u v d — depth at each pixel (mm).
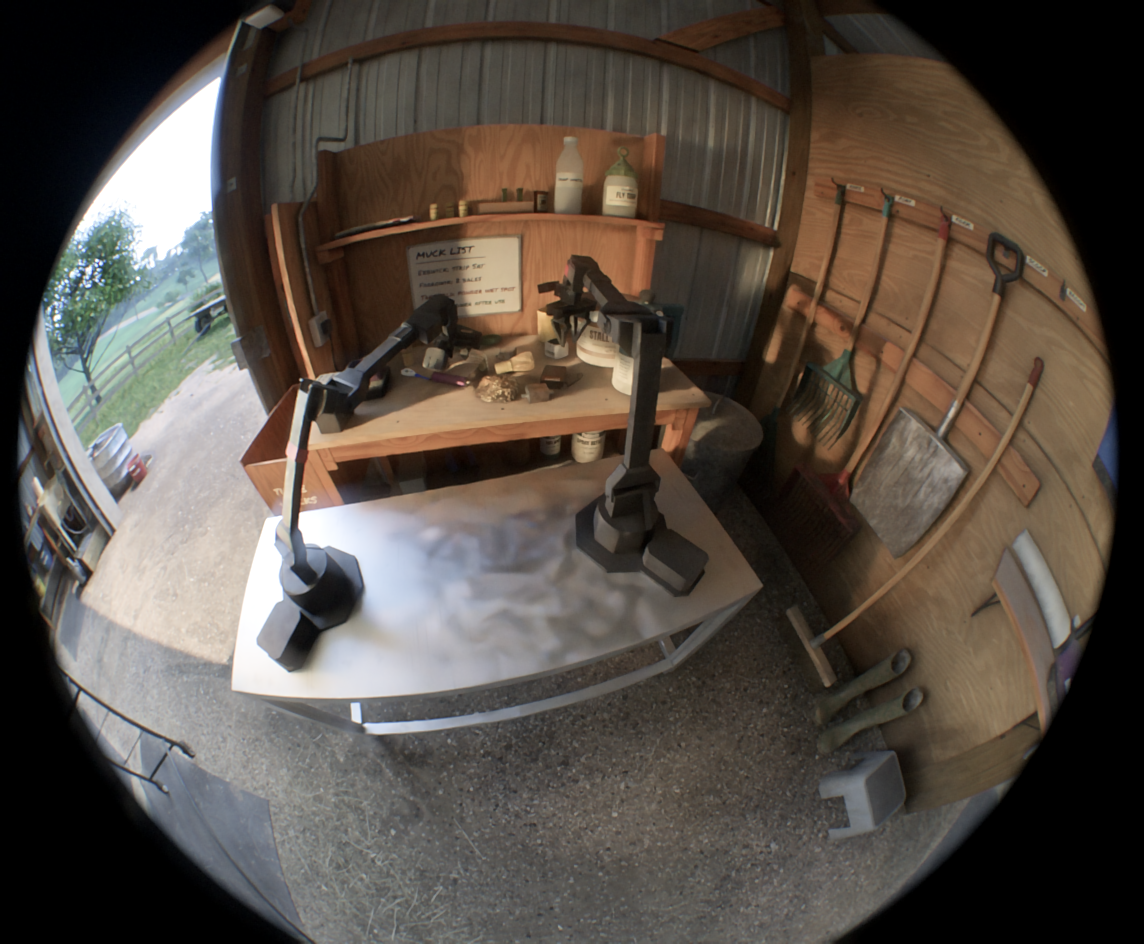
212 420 2244
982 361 417
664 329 466
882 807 296
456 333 733
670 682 1039
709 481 1287
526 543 686
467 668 478
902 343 728
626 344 481
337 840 402
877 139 429
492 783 736
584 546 676
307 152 610
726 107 771
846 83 350
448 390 854
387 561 623
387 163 656
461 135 662
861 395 963
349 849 389
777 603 1266
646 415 536
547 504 772
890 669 642
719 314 1476
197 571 1068
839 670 961
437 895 333
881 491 846
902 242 581
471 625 540
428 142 649
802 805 547
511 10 392
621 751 845
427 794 664
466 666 481
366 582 579
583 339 965
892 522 791
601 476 849
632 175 735
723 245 1238
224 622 927
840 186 702
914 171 372
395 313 997
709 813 623
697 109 787
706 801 663
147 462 1648
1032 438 276
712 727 885
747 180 1028
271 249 749
